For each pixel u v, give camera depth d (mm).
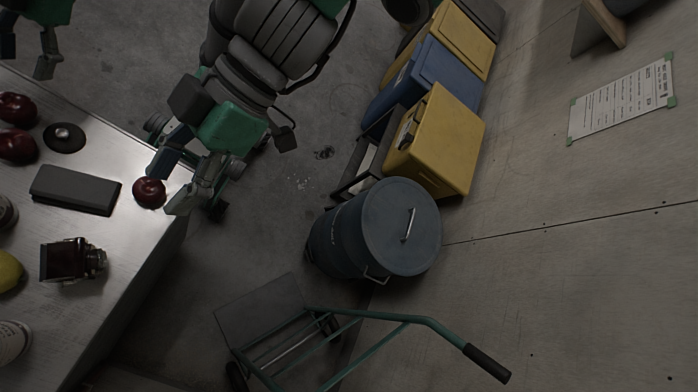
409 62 1803
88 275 562
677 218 780
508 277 1096
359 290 1890
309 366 1659
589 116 1159
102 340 767
